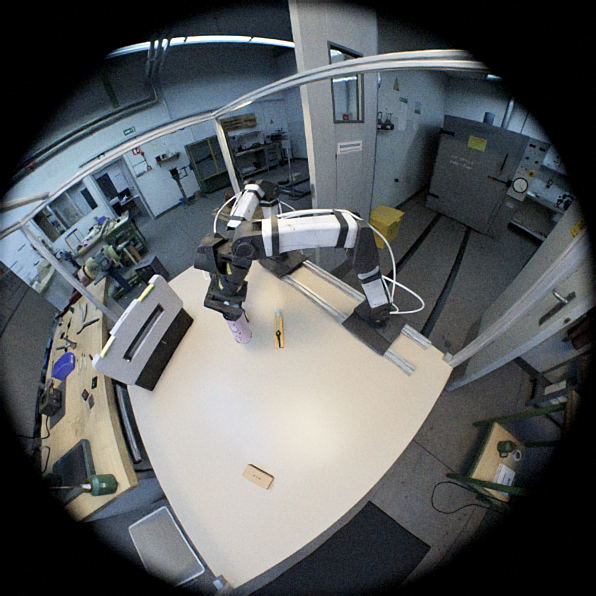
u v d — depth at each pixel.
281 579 0.456
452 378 1.054
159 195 4.058
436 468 0.767
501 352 0.622
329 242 0.356
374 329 0.658
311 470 0.437
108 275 1.260
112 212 3.359
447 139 1.686
